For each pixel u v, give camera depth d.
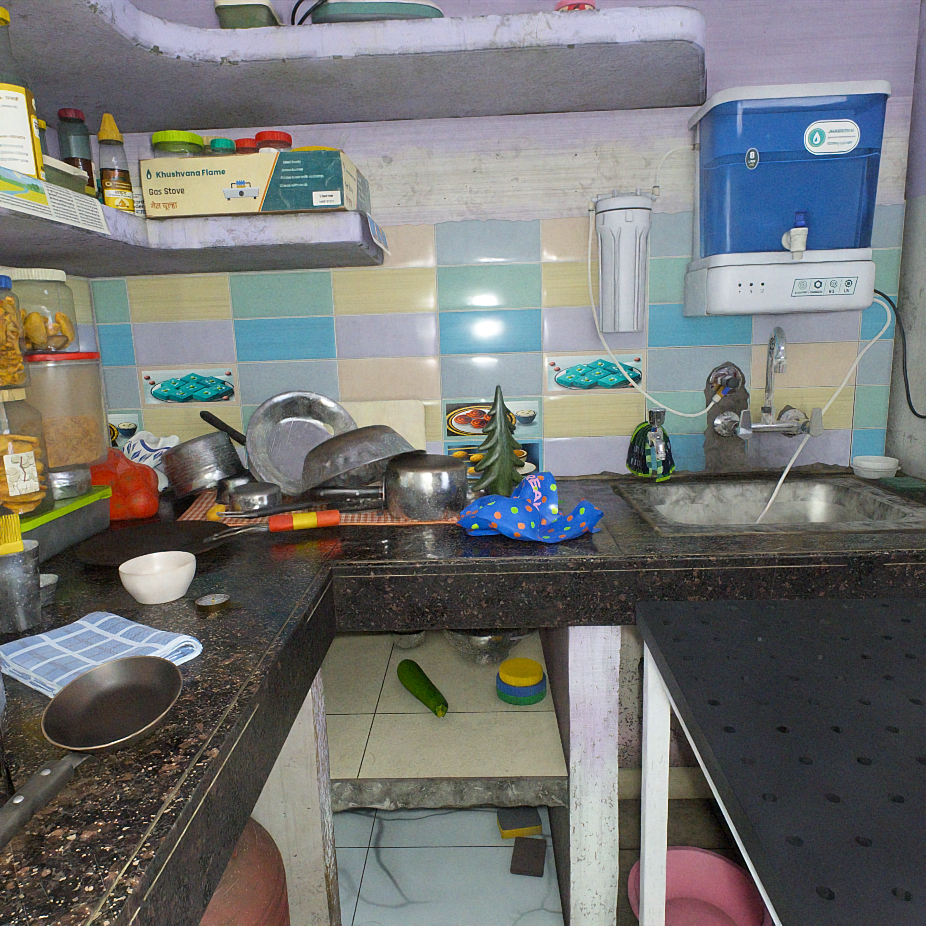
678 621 0.925
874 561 1.059
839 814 0.555
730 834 1.656
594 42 1.174
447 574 1.083
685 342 1.566
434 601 1.094
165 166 1.243
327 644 1.037
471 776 1.153
